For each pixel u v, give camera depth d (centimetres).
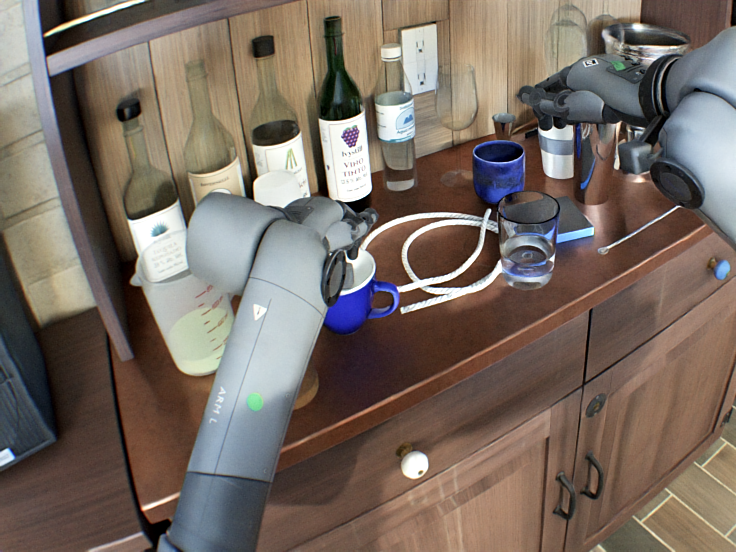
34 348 57.6
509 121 106.3
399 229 89.5
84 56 46.8
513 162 92.7
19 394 44.8
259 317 37.6
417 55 101.5
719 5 117.8
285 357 37.7
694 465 156.4
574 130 91.9
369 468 65.0
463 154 112.3
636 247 86.3
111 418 58.5
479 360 67.7
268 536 57.9
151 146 75.9
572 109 52.7
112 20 54.8
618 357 93.0
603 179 94.2
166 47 72.4
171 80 74.8
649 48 110.1
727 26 119.1
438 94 108.4
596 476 109.0
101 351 68.5
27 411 46.3
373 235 87.0
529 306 74.7
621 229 90.5
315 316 40.5
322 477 60.4
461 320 72.1
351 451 62.0
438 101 109.0
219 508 31.2
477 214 93.7
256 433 34.7
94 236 57.5
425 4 99.4
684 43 119.7
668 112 45.2
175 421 53.8
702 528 137.4
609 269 81.7
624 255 84.6
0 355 42.5
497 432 79.1
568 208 92.9
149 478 46.4
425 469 65.7
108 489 49.0
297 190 77.3
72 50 45.5
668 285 94.9
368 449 63.7
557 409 87.0
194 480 31.7
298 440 54.4
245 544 31.8
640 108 48.1
